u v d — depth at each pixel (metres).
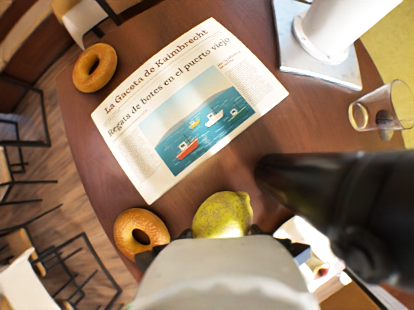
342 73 0.209
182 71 0.233
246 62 0.226
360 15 0.104
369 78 0.215
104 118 0.243
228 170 0.239
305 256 0.107
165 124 0.236
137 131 0.239
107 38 0.247
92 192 0.255
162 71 0.235
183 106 0.234
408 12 0.154
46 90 1.075
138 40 0.243
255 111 0.227
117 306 1.080
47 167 1.085
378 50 0.298
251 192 0.237
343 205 0.058
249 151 0.236
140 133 0.239
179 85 0.234
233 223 0.171
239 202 0.185
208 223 0.177
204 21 0.235
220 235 0.170
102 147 0.251
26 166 1.113
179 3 0.237
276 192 0.149
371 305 0.242
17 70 0.788
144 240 0.250
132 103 0.239
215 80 0.230
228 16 0.232
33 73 0.946
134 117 0.239
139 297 0.051
